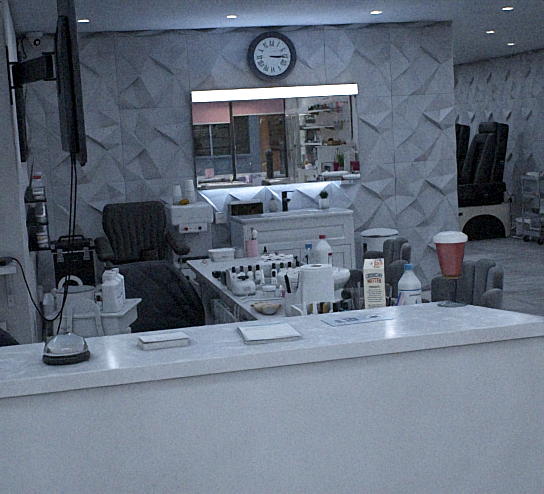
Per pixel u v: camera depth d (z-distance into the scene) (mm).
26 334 3976
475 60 13156
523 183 12307
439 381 1806
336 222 7066
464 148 12910
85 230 7123
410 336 1774
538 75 11687
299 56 7355
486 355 1824
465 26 8189
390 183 7660
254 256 5722
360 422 1778
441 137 7736
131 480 1687
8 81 3895
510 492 1869
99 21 6389
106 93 7073
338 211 7080
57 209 7073
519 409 1853
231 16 6512
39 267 7088
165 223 6821
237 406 1718
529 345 1843
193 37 7170
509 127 12521
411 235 7761
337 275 3925
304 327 1900
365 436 1783
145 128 7153
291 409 1743
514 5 6831
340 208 7326
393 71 7568
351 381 1764
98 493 1676
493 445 1849
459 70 13833
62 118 3591
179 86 7195
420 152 7682
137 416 1677
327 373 1751
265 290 4286
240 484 1736
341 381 1760
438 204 7785
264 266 4640
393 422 1794
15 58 6011
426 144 7688
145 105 7135
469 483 1846
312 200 7532
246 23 7007
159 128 7169
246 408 1722
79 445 1658
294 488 1762
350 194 7593
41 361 1735
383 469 1800
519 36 9553
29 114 6952
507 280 8818
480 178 11830
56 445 1649
